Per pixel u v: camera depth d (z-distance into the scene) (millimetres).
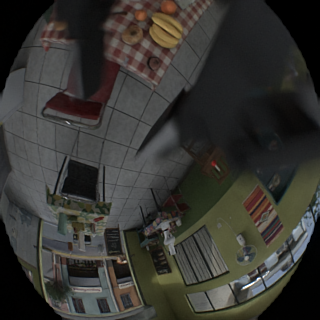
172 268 2146
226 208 1585
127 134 1377
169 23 256
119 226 2979
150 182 2204
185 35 355
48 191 576
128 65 377
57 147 937
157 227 1916
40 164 837
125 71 915
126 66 407
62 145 973
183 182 2625
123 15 210
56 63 435
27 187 725
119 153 1489
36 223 1010
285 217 506
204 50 1021
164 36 296
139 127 1396
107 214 970
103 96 626
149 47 356
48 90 528
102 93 610
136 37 286
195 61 1104
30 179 752
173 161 2119
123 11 190
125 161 1619
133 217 2913
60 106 297
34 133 599
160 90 1210
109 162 1495
